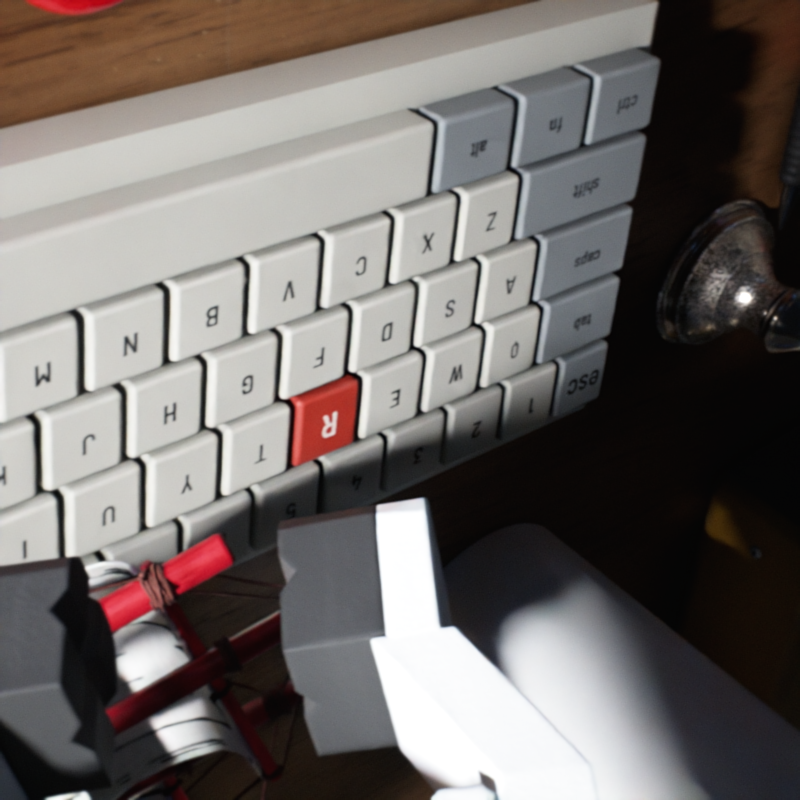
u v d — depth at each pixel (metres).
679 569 0.614
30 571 0.165
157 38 0.323
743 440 0.593
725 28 0.451
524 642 0.480
